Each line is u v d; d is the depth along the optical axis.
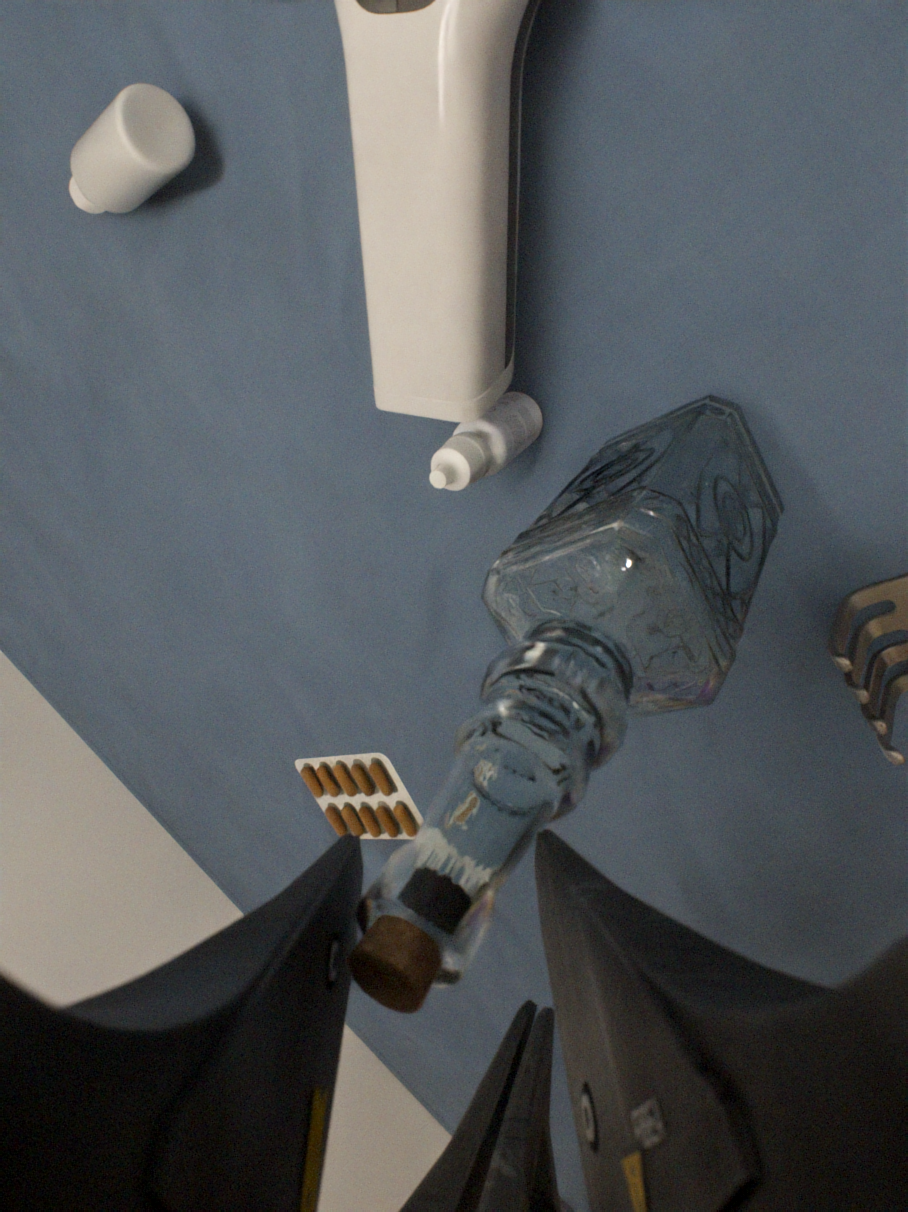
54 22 0.309
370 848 0.510
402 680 0.411
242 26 0.274
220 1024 0.066
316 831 0.532
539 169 0.252
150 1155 0.052
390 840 0.494
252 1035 0.072
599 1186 0.098
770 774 0.330
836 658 0.242
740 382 0.256
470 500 0.332
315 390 0.341
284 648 0.445
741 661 0.309
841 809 0.322
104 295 0.372
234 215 0.316
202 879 0.649
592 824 0.398
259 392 0.357
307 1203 0.096
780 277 0.236
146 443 0.412
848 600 0.269
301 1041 0.093
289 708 0.473
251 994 0.074
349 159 0.281
